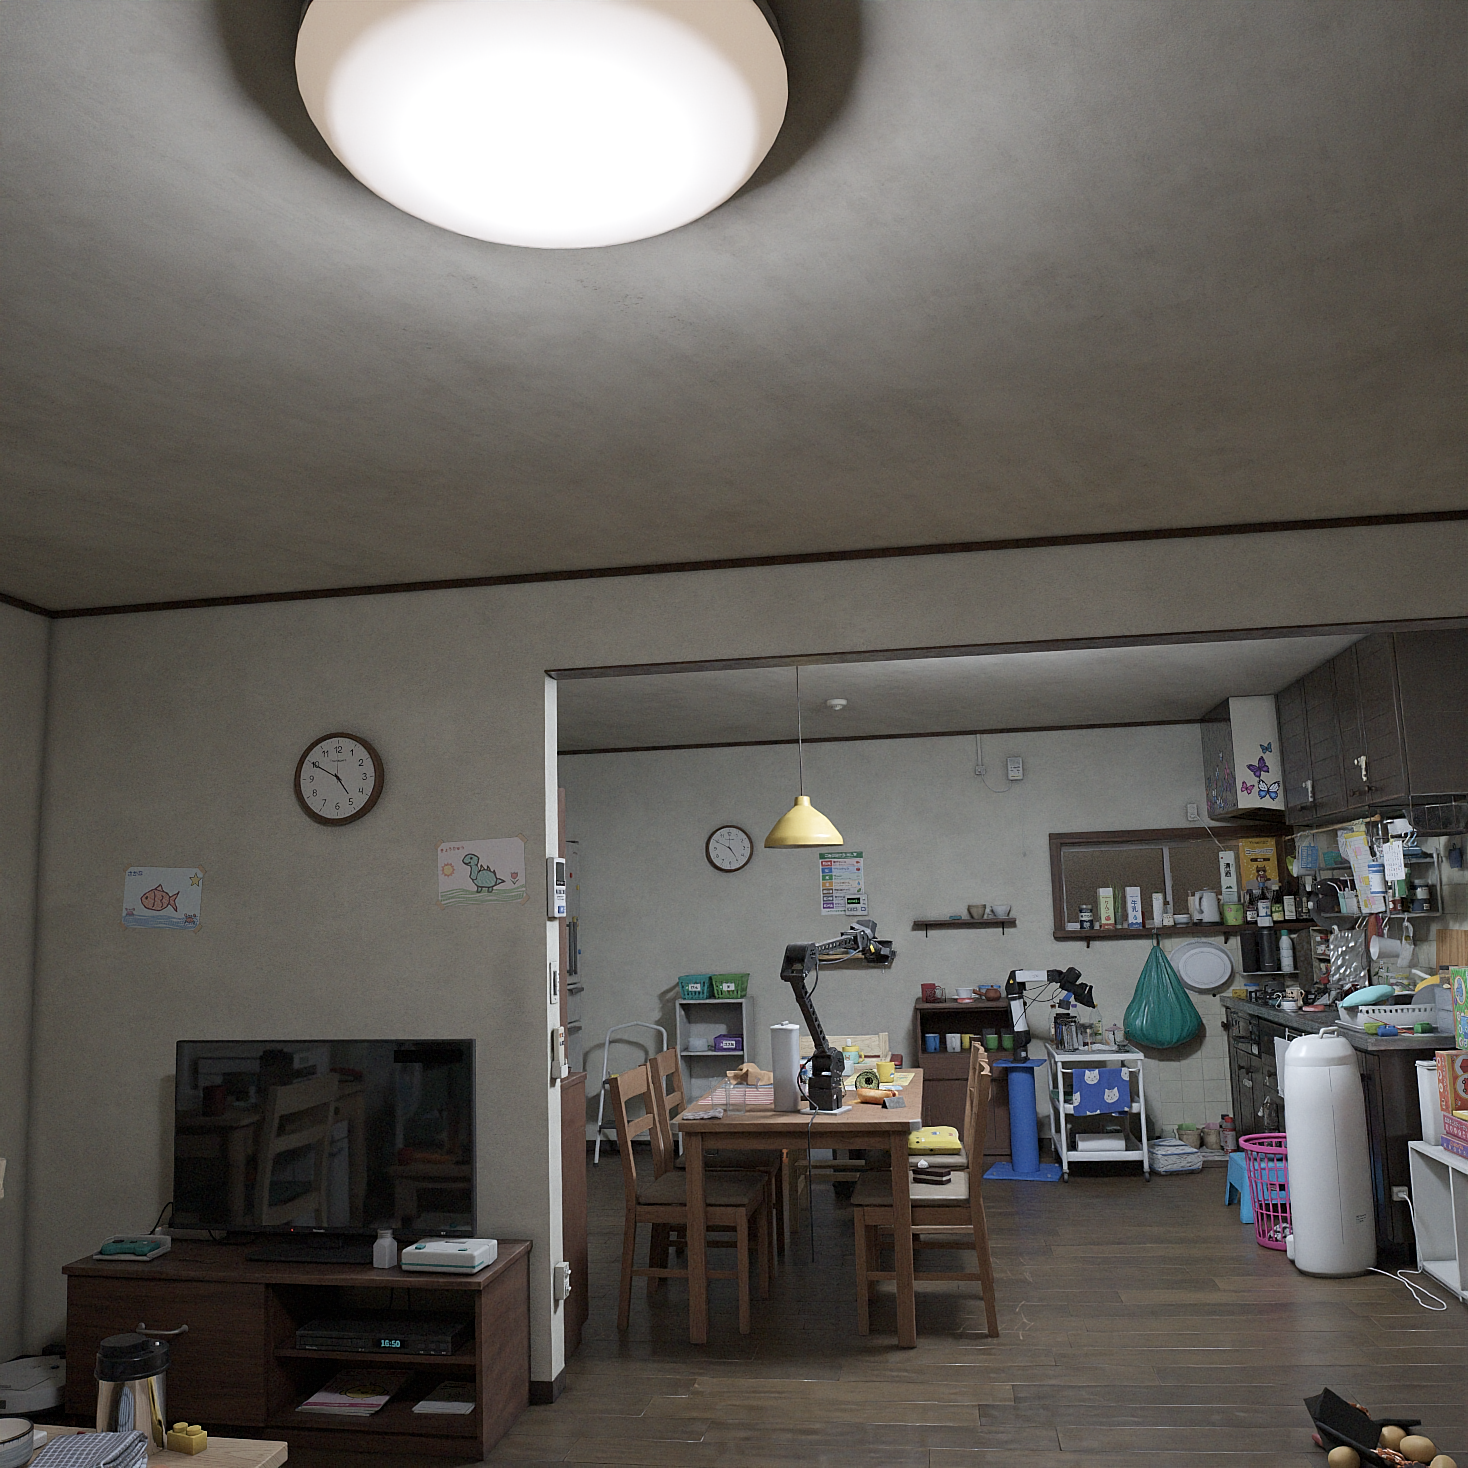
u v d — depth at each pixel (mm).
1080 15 1471
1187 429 2796
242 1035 3756
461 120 1446
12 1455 1955
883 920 7318
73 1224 3753
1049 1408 3311
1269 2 1449
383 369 2379
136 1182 3741
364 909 3754
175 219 1841
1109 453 2935
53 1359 3606
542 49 1339
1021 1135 6333
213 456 2783
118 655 4007
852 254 2014
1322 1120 4413
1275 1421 3149
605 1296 4465
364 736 3834
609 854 7625
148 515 3160
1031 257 2036
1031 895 7210
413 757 3800
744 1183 4273
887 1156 4672
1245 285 2140
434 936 3708
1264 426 2786
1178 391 2586
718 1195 4112
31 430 2595
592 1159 7098
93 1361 3254
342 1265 3288
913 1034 7198
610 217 1669
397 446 2767
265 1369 3189
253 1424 3164
